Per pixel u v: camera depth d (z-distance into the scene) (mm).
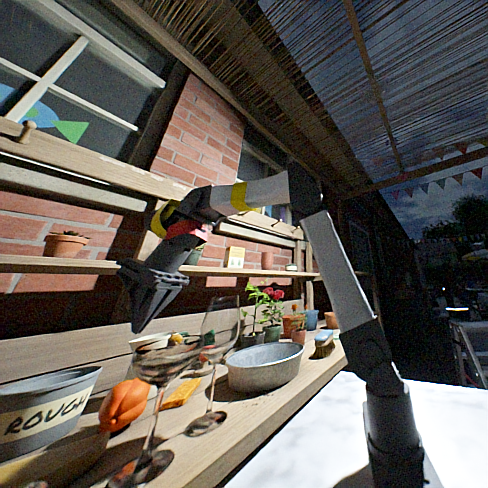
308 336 954
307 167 2011
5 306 473
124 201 684
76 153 580
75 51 775
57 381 403
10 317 474
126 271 337
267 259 1029
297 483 202
